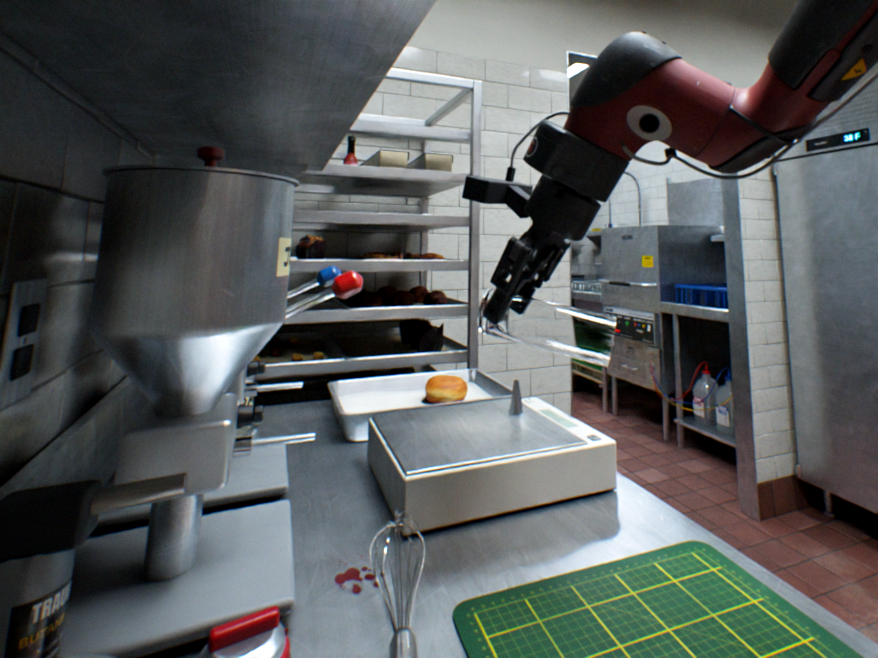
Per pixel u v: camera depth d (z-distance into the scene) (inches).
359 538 23.01
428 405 36.34
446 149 77.51
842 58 16.46
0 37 16.67
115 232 18.54
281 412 40.70
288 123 28.64
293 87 22.26
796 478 97.44
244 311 19.35
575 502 26.35
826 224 94.46
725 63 104.94
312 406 42.33
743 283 98.62
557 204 21.36
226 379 20.21
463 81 55.93
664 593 19.28
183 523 19.45
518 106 83.58
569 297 82.62
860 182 89.39
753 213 102.32
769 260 102.43
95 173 26.00
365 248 70.71
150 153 36.80
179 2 14.57
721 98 19.82
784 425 98.01
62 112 21.61
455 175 55.02
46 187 20.86
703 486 105.76
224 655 14.73
